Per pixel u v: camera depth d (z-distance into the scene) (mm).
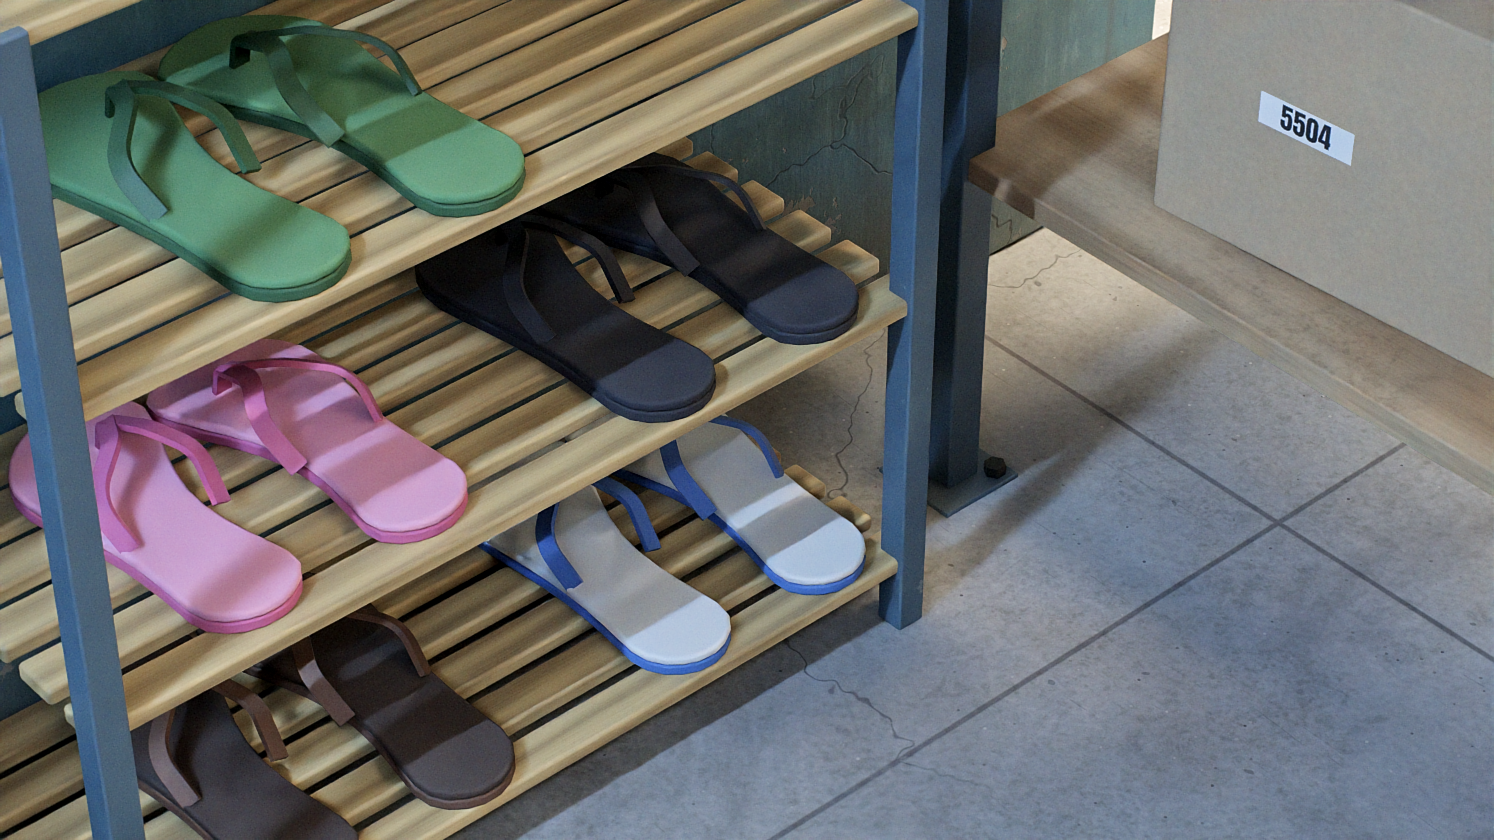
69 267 1827
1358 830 2179
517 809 2192
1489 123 2001
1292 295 2156
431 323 2149
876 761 2228
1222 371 2556
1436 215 2062
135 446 2022
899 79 2075
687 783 2211
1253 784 2212
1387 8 2017
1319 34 2064
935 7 2036
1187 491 2445
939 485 2444
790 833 2176
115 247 1841
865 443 2487
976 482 2446
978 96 2249
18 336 1697
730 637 2223
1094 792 2206
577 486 2028
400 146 1891
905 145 2097
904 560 2289
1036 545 2398
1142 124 2308
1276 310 2143
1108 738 2245
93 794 1883
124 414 2046
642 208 2170
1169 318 2608
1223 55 2129
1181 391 2537
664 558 2293
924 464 2252
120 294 1808
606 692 2190
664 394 2063
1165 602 2351
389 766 2136
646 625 2217
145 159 1881
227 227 1830
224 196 1853
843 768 2222
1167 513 2426
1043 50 2590
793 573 2258
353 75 1948
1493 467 2021
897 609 2316
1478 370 2094
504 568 2285
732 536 2306
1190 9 2131
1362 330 2127
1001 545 2398
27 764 2217
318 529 1986
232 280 1805
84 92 1933
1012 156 2278
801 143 2449
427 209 1865
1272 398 2530
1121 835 2175
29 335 1686
